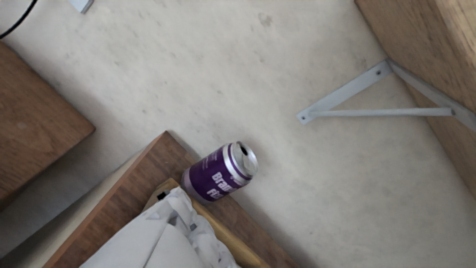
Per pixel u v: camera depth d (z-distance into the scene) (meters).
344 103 0.379
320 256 0.542
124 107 0.452
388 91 0.360
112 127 0.478
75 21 0.393
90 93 0.451
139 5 0.365
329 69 0.361
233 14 0.349
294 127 0.412
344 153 0.418
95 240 0.257
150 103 0.439
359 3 0.299
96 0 0.373
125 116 0.461
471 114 0.188
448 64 0.175
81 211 0.369
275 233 0.533
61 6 0.386
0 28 0.422
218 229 0.362
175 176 0.393
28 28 0.413
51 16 0.397
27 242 0.573
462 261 0.480
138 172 0.343
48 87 0.426
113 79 0.430
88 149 0.515
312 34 0.343
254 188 0.486
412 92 0.335
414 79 0.265
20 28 0.416
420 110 0.235
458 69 0.166
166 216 0.063
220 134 0.443
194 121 0.440
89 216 0.286
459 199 0.420
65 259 0.230
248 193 0.495
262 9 0.340
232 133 0.438
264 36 0.355
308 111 0.391
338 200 0.465
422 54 0.210
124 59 0.409
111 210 0.286
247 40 0.362
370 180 0.433
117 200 0.298
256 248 0.455
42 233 0.504
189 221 0.094
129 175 0.329
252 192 0.492
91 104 0.462
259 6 0.339
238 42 0.365
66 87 0.454
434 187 0.418
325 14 0.329
